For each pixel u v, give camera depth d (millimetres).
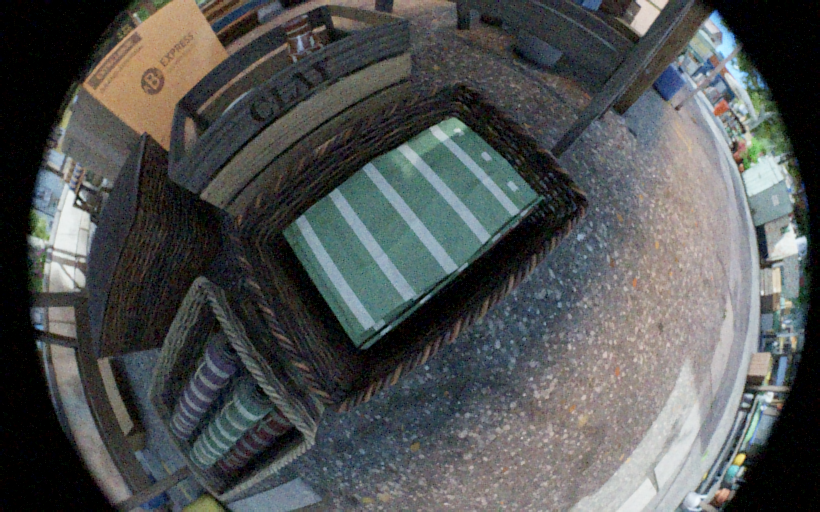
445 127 256
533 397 294
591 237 340
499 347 310
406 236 230
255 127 208
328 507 251
